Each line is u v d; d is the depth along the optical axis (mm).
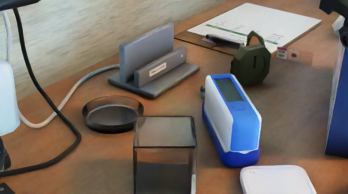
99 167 713
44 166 707
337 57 891
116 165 718
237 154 700
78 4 1000
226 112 700
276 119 837
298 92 924
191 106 871
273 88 936
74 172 702
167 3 1252
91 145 761
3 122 344
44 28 945
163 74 954
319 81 965
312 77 980
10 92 340
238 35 1160
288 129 810
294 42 1139
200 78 968
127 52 892
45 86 991
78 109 857
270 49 1090
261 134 795
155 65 921
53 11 951
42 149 750
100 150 750
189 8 1342
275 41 1131
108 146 760
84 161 725
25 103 872
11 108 345
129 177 694
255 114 693
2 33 869
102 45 1096
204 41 1126
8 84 336
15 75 920
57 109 827
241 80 930
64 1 966
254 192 646
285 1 1408
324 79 973
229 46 1100
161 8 1237
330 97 908
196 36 1152
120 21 1122
